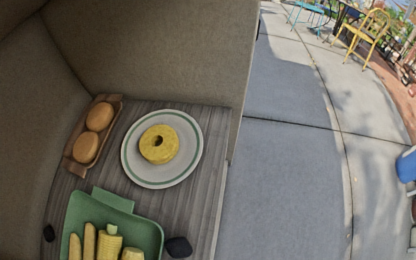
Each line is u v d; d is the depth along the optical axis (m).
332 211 0.657
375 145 0.855
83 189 0.281
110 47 0.261
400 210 0.546
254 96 1.077
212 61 0.285
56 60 0.249
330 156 0.831
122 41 0.249
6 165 0.121
